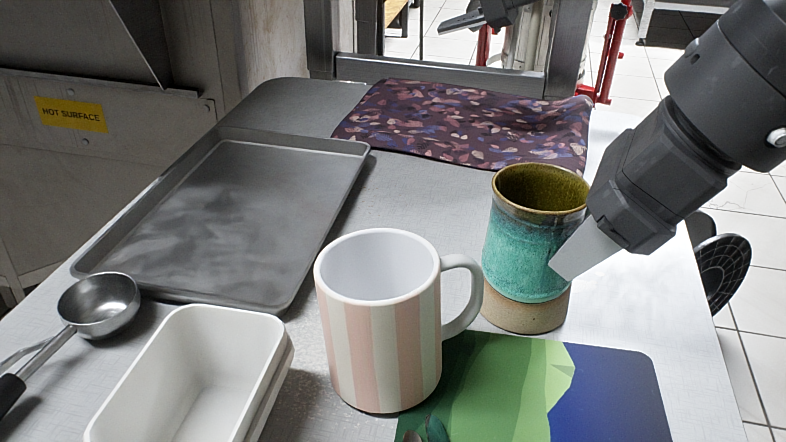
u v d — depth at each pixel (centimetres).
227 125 79.3
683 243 60.4
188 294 49.6
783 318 160.7
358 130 77.2
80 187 107.8
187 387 42.8
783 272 176.6
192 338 42.6
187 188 65.9
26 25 92.1
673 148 36.5
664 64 317.8
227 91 90.6
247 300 49.0
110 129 99.2
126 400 36.4
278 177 68.3
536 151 74.3
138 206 60.1
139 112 96.1
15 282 126.1
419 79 97.9
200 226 60.1
